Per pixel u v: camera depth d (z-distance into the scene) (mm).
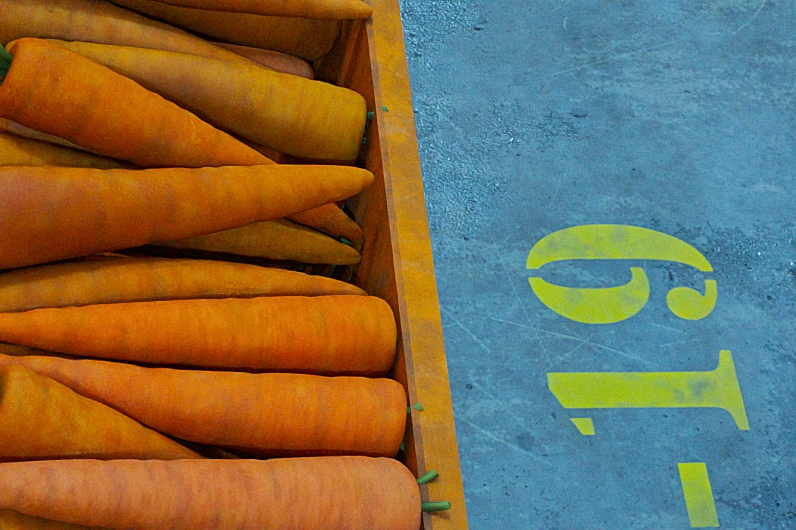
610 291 1613
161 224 702
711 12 1843
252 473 645
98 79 714
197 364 688
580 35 1803
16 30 768
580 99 1751
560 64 1776
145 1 807
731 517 1489
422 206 758
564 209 1666
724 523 1484
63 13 772
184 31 792
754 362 1585
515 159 1696
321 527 649
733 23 1836
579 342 1578
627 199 1681
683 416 1543
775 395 1567
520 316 1588
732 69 1797
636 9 1834
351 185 739
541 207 1664
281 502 644
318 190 731
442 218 1644
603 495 1488
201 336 681
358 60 816
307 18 835
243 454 706
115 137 717
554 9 1821
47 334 669
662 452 1519
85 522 626
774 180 1715
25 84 702
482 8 1811
